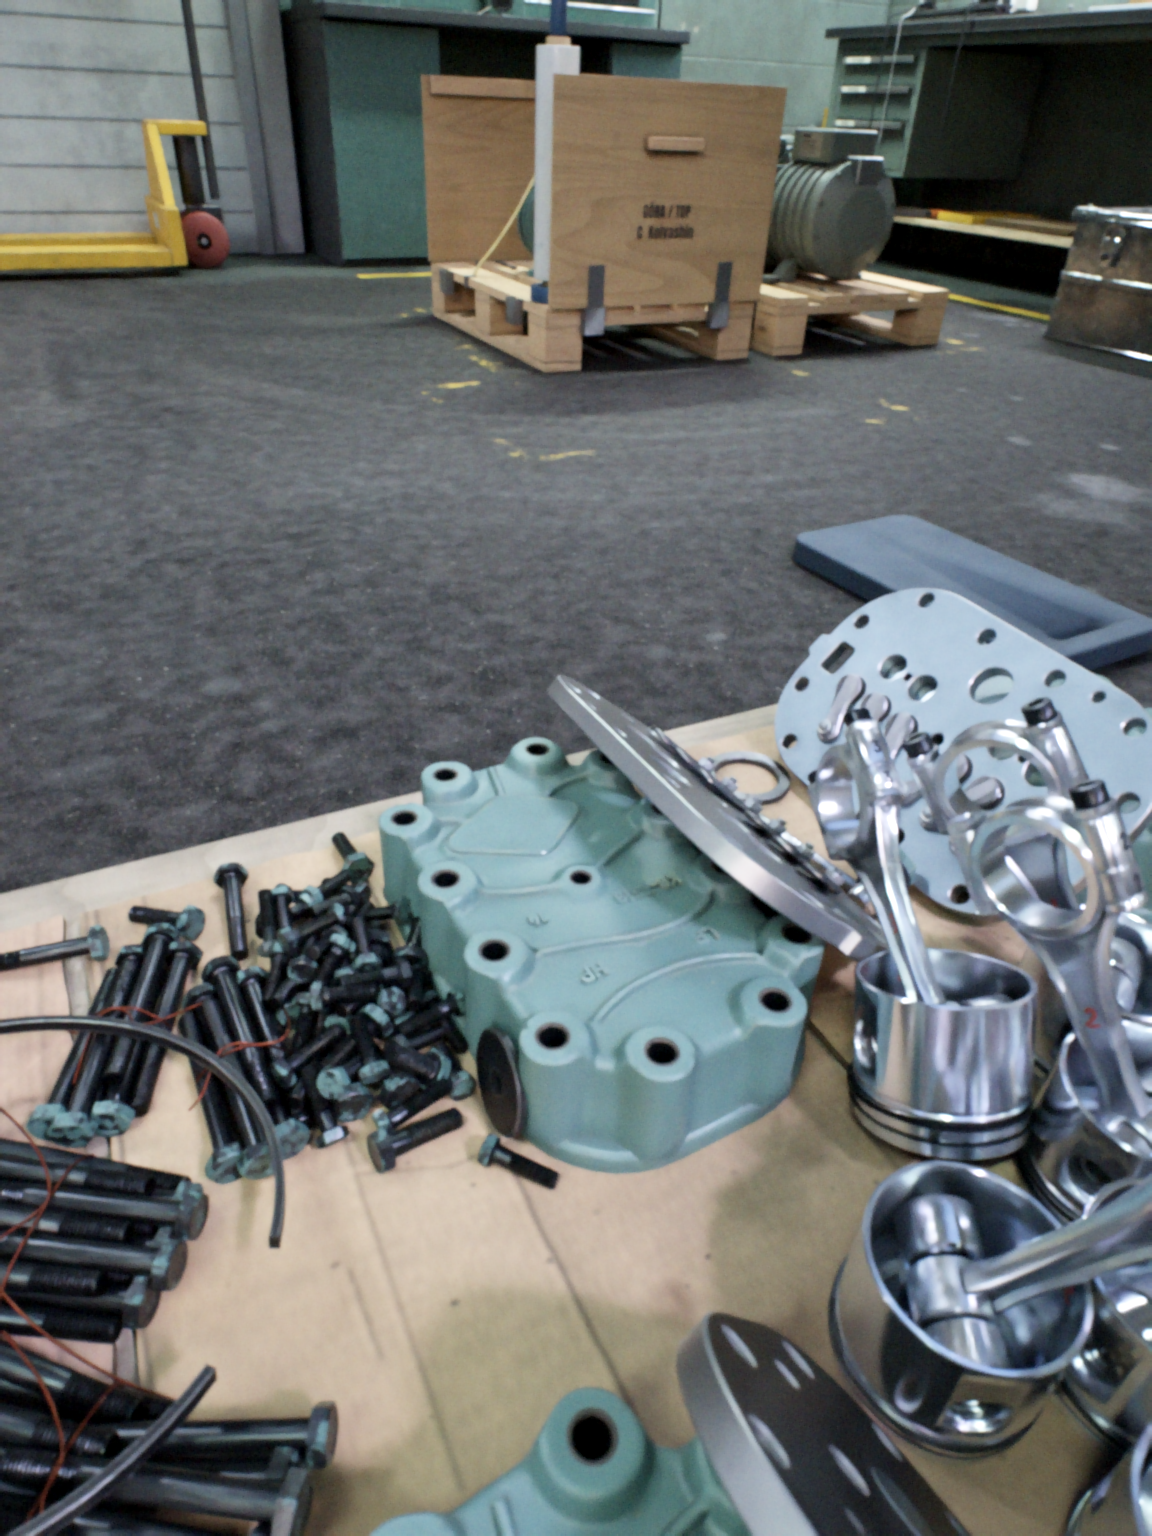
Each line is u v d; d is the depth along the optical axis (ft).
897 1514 0.867
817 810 1.671
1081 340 9.477
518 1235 1.303
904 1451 1.108
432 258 9.391
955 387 7.824
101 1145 1.417
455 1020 1.576
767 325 8.542
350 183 11.646
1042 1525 1.054
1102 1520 0.943
